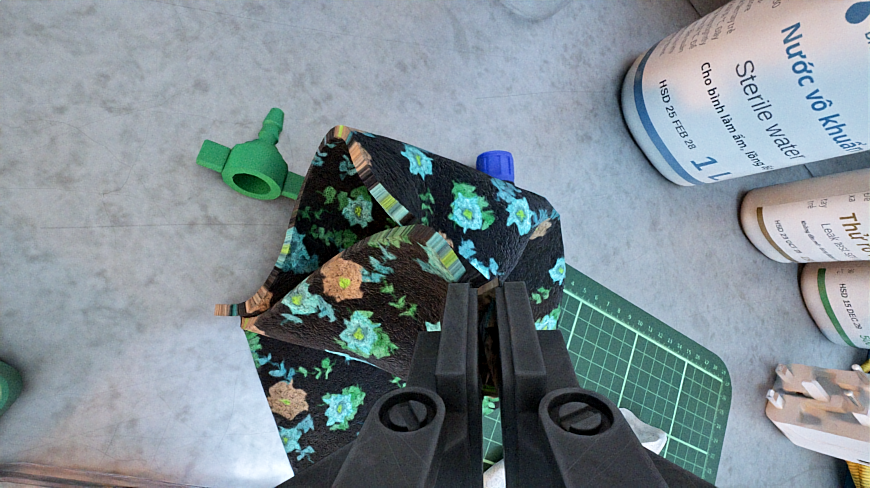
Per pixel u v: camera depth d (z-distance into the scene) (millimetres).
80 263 157
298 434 180
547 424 65
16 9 155
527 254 200
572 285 252
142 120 169
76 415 153
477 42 240
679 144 265
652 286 286
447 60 231
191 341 170
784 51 202
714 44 228
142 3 172
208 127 179
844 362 385
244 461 175
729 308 319
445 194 164
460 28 236
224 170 166
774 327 342
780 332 345
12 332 148
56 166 156
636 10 300
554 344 94
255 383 179
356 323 140
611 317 264
